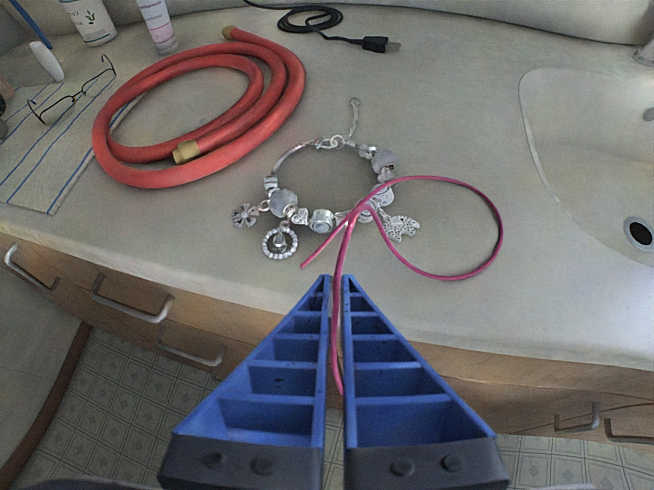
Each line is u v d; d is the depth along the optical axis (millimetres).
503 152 308
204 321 410
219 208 297
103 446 857
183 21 569
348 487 61
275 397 84
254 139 320
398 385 98
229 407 84
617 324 208
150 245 282
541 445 780
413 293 242
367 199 265
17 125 435
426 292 241
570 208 433
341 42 443
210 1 562
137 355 1025
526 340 216
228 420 86
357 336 110
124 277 361
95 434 877
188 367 999
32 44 458
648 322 205
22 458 822
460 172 298
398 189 292
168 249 278
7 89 485
